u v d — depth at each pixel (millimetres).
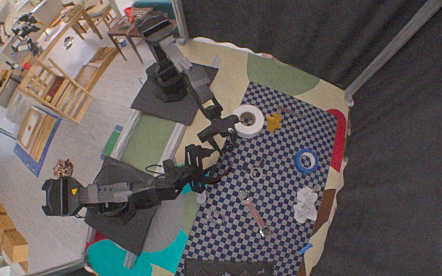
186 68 454
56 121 1801
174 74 747
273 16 659
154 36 407
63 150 1728
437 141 278
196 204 782
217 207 780
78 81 1857
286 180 804
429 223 262
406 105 426
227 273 715
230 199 787
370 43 535
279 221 772
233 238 758
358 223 573
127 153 820
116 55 1985
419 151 351
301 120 858
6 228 1303
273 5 592
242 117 850
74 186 328
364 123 728
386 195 461
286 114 862
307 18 583
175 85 761
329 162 821
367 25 467
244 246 752
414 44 355
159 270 726
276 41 819
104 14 1718
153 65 802
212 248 749
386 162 508
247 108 806
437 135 279
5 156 1713
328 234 746
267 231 731
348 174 762
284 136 840
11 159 1703
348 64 722
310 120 859
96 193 348
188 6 710
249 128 787
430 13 210
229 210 779
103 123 1786
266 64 920
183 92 819
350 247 557
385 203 463
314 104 878
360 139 716
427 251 235
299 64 899
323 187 799
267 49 901
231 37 898
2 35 1184
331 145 837
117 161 765
